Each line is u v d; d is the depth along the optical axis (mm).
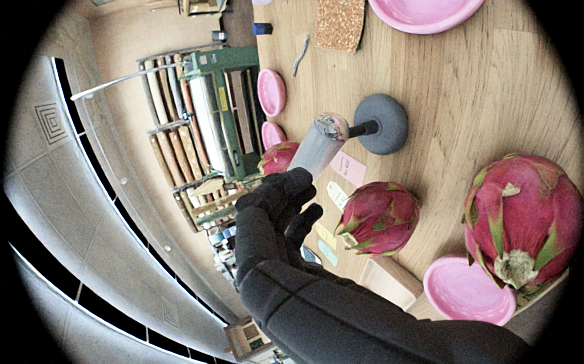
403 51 158
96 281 1282
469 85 117
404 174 220
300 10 254
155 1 1898
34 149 831
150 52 2709
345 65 235
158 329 1946
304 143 181
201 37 3126
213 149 2721
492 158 119
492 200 71
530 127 81
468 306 156
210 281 6262
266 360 3052
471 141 134
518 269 52
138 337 1375
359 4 163
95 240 1567
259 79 434
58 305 648
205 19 2964
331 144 164
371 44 186
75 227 1274
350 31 198
